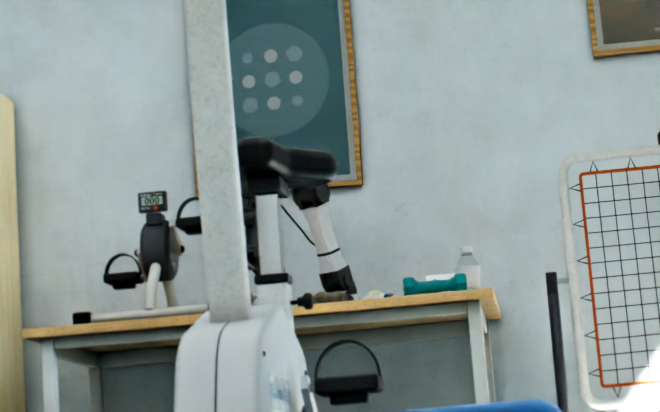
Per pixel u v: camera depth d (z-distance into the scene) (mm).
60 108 5695
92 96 5700
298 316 4930
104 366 5424
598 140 5617
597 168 5597
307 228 5584
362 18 5729
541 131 5629
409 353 5487
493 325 5498
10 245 5494
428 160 5620
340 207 5595
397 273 5543
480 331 4902
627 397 5104
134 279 5242
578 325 5186
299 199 5381
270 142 3206
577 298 5218
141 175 5638
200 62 2815
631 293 5507
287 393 2875
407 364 5480
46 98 5704
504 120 5641
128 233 5598
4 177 5504
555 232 5557
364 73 5689
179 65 5714
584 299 5507
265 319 2782
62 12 5766
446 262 5546
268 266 3270
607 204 5571
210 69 2813
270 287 3254
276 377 2778
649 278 5515
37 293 5564
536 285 5522
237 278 2786
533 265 5536
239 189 2816
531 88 5661
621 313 5494
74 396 5488
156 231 5160
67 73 5720
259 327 2717
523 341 5484
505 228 5564
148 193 5190
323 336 5425
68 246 5594
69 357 5105
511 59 5684
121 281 5245
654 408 5426
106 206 5619
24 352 5523
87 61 5727
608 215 5563
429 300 4888
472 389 5456
